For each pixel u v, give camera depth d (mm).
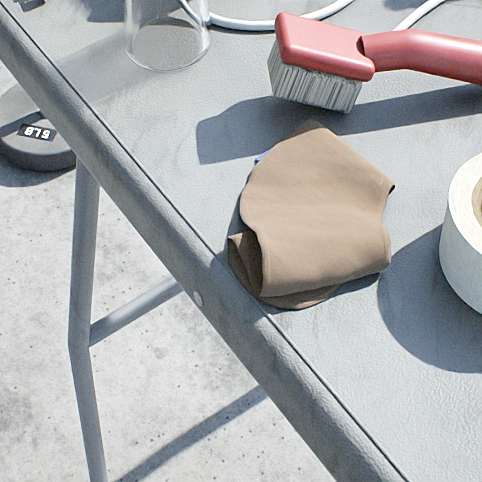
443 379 495
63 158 1697
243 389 1417
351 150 594
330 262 524
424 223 565
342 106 620
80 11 705
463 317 520
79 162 907
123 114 631
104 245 1603
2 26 700
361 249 528
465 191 528
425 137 613
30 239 1614
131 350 1465
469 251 506
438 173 592
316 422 490
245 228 564
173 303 1522
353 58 602
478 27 687
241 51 673
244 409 1395
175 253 567
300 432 508
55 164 1699
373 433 475
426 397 488
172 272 581
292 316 522
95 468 1220
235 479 1323
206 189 585
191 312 1510
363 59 605
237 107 634
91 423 1162
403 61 610
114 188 613
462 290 524
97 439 1186
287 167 589
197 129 621
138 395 1412
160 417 1388
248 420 1383
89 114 632
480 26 688
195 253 555
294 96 612
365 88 645
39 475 1330
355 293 532
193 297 567
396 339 511
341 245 528
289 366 503
